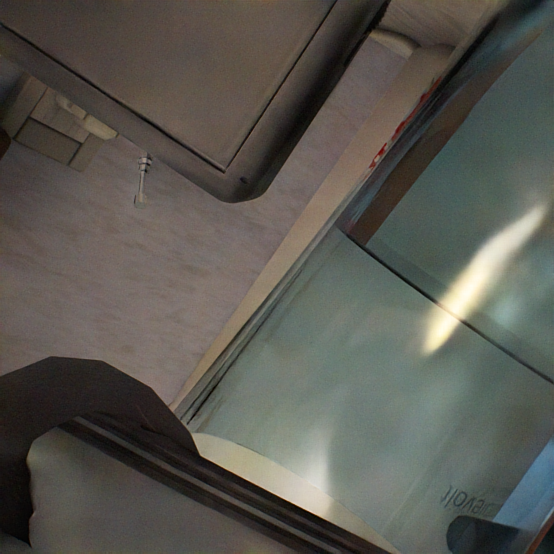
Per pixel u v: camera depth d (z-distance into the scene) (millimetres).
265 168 232
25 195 733
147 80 229
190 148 229
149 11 228
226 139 229
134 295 852
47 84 232
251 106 228
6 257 749
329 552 73
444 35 571
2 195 721
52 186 745
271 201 906
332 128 912
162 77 228
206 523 73
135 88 229
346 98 904
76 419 79
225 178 229
